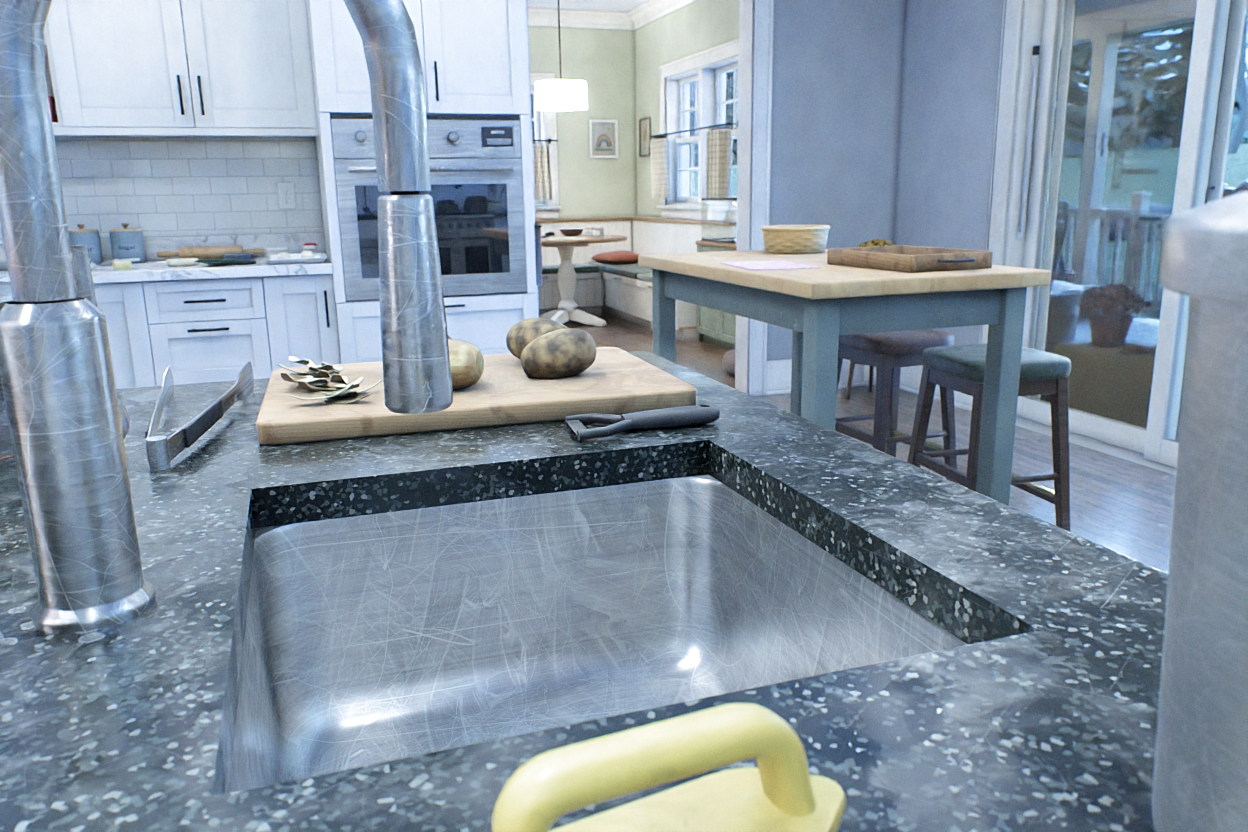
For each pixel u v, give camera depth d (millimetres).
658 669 802
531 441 797
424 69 3755
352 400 864
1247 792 250
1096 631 441
